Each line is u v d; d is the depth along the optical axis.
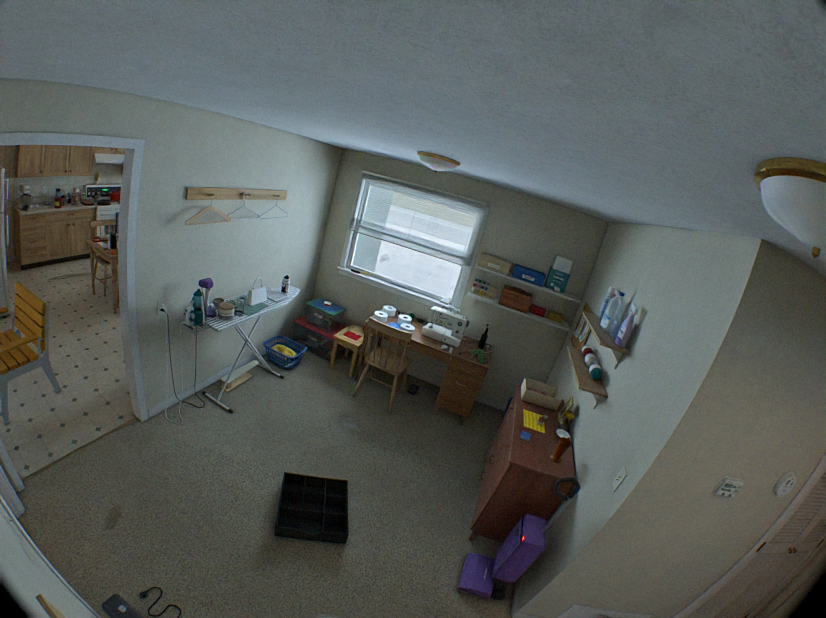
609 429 1.601
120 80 1.019
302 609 1.317
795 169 0.279
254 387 3.045
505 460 1.961
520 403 2.416
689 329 1.171
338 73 0.728
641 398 1.392
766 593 0.870
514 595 1.610
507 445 2.042
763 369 0.865
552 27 0.308
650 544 1.126
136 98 1.434
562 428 2.194
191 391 2.632
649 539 1.124
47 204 3.490
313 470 2.336
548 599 1.365
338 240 4.018
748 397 0.900
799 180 0.281
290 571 1.522
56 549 0.920
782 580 0.812
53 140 1.066
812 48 0.104
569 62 0.379
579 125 0.632
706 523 1.016
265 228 3.014
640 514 1.122
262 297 2.856
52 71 0.740
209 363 2.796
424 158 2.139
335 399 3.254
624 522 1.153
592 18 0.260
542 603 1.383
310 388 3.305
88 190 4.288
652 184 0.873
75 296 3.258
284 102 1.280
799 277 0.762
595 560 1.231
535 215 3.264
